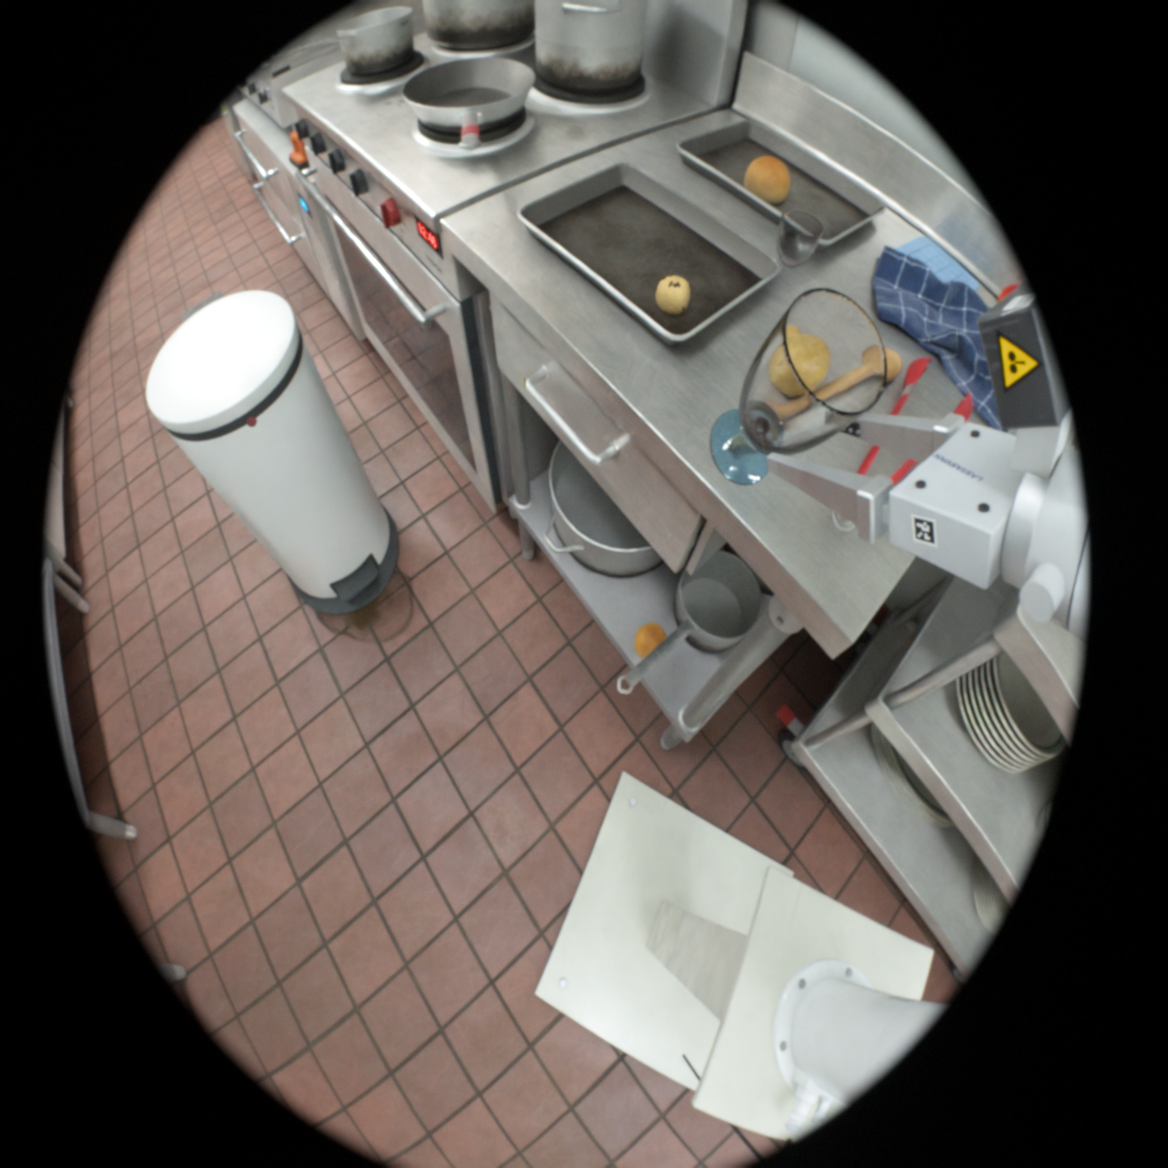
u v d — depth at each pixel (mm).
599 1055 967
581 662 1349
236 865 1103
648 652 1051
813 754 1067
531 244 659
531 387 663
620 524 1222
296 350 912
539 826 1171
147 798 1152
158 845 1104
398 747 1242
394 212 851
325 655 1344
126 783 1162
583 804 1194
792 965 433
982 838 684
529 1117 909
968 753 757
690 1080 933
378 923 1069
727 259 653
